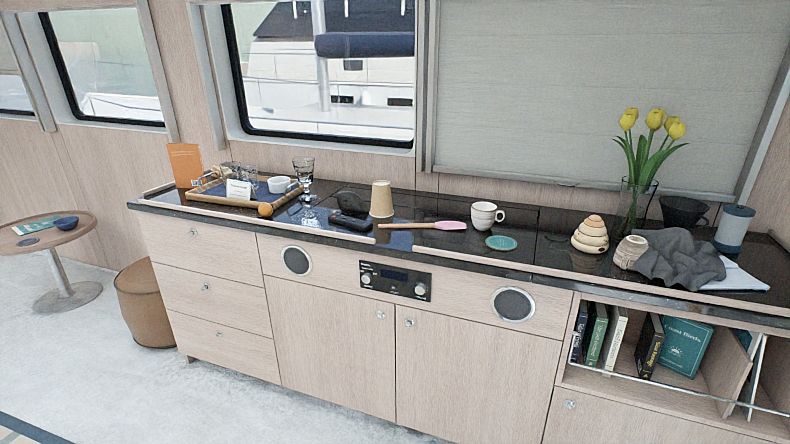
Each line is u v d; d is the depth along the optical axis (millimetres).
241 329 1598
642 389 1131
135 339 1985
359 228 1272
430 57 1355
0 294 2425
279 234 1293
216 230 1418
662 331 1099
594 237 1115
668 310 962
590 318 1213
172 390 1749
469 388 1291
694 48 1126
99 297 2395
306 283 1372
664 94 1192
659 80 1184
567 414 1193
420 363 1324
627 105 1236
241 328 1596
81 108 6505
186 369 1862
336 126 4804
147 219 1531
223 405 1676
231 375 1828
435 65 1377
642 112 1230
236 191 1504
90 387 1765
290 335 1505
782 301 920
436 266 1148
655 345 1107
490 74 1342
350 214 1396
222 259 1469
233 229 1385
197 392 1739
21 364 1893
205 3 1591
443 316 1211
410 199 1530
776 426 1021
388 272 1211
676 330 1154
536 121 1348
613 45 1190
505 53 1301
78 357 1935
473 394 1295
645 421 1108
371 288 1261
